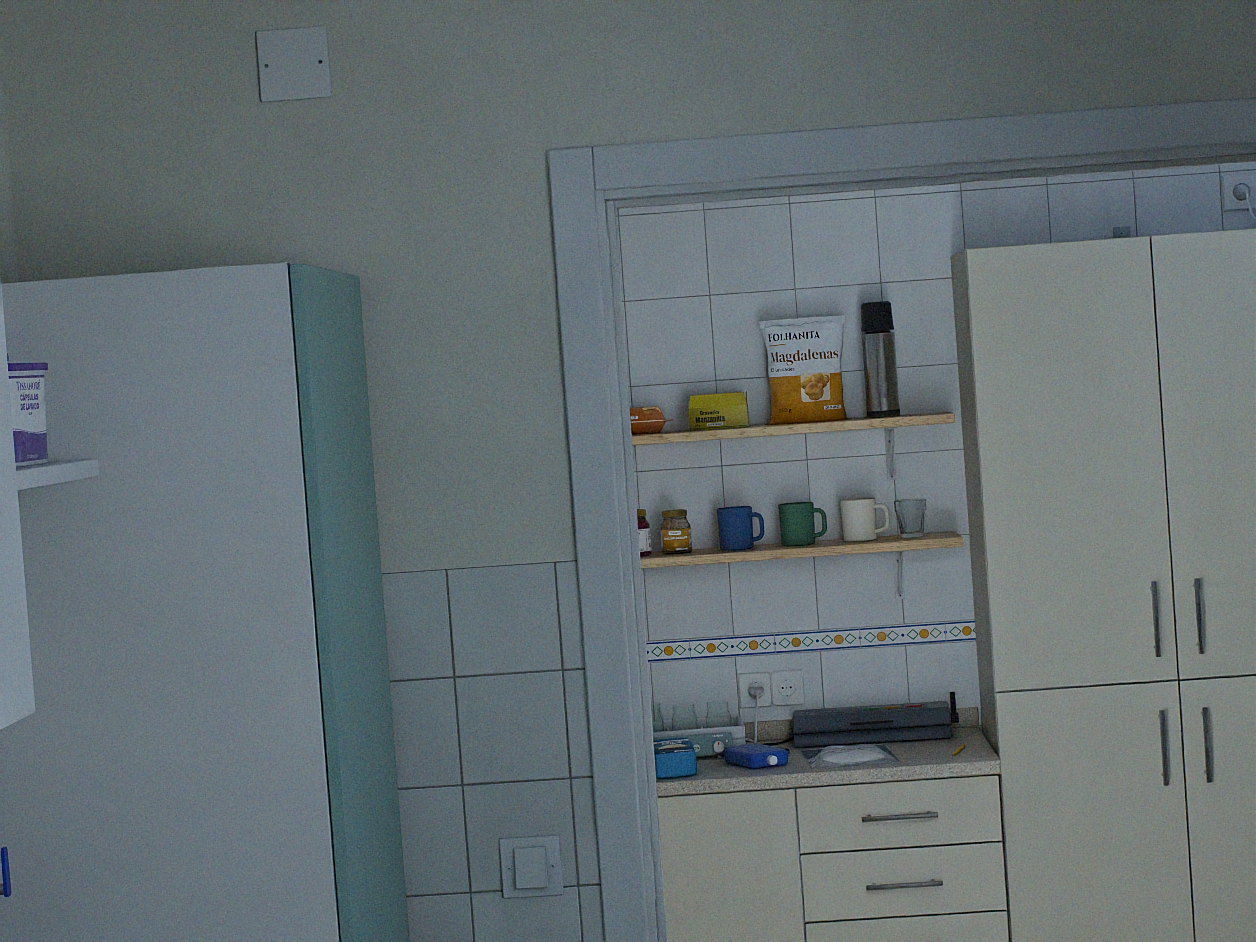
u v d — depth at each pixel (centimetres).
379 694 374.9
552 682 388.0
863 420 624.1
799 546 631.5
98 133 387.8
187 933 338.2
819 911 597.1
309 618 336.0
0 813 338.6
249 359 335.0
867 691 648.5
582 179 384.1
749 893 597.6
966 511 645.8
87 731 337.7
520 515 387.4
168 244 388.0
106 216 388.2
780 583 648.3
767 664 649.2
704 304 646.4
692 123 384.1
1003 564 601.1
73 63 387.5
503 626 388.0
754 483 647.6
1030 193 642.1
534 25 384.5
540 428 386.8
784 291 645.5
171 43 386.8
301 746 336.6
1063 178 641.6
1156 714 601.0
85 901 338.6
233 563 336.1
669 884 598.3
